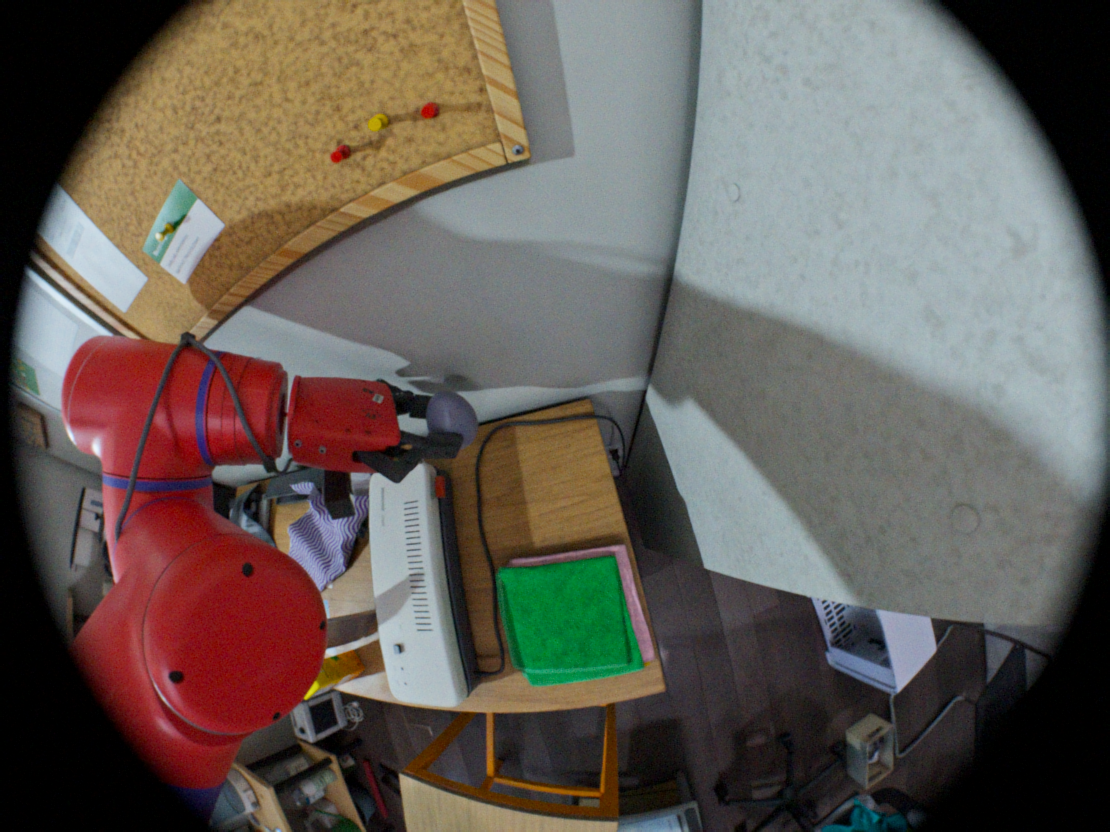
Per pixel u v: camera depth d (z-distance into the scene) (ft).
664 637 2.655
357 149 0.348
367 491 1.349
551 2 0.207
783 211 0.332
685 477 1.233
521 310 0.923
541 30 0.255
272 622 0.227
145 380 0.245
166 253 0.262
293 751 1.288
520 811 0.679
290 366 0.823
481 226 0.627
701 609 2.731
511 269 0.769
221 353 0.436
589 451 1.361
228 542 0.222
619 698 0.835
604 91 0.380
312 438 0.585
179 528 0.195
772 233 0.379
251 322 0.600
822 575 0.397
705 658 2.433
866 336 0.264
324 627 0.318
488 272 0.760
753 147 0.319
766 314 0.476
